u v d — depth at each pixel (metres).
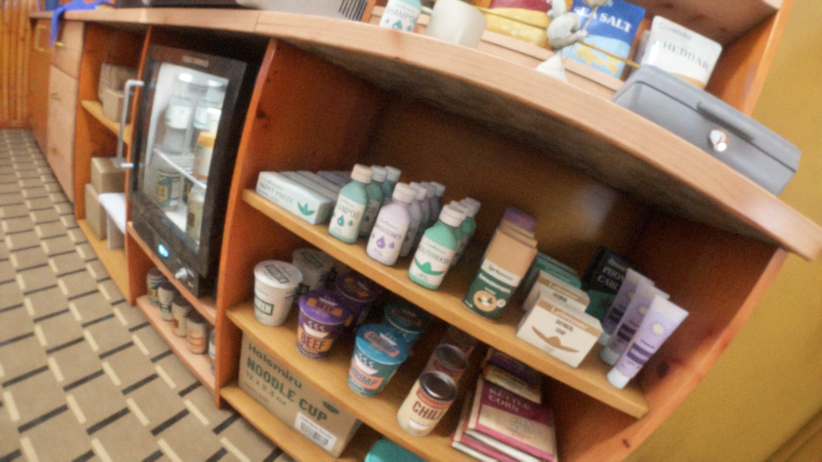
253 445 0.621
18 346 0.475
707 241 0.331
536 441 0.419
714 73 0.427
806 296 0.477
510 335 0.365
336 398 0.483
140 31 0.748
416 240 0.505
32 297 0.601
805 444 0.472
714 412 0.616
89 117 0.859
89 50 0.744
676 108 0.218
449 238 0.379
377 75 0.482
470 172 0.701
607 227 0.604
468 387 0.620
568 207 0.631
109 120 0.711
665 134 0.213
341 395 0.488
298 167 0.581
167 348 0.745
